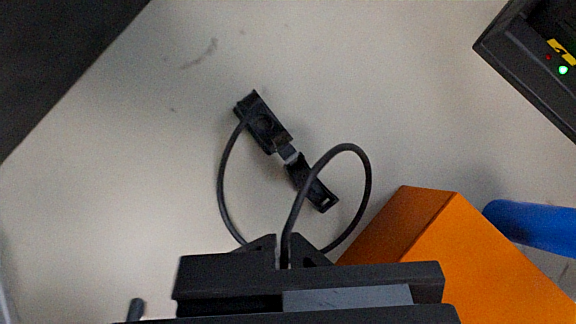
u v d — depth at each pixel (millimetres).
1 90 209
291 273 148
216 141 286
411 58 304
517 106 314
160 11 282
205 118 285
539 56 273
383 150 301
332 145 296
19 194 270
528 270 232
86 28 235
